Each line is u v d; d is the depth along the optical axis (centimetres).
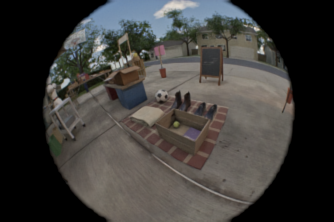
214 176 53.5
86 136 110.1
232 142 73.2
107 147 90.4
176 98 132.7
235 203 30.8
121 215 32.6
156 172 64.2
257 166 46.0
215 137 81.6
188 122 95.6
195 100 147.7
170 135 76.9
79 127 134.4
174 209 38.9
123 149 86.8
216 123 96.5
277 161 37.0
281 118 71.4
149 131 103.6
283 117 70.7
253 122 84.9
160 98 143.6
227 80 212.1
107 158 77.8
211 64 182.2
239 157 59.3
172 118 102.1
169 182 56.3
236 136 77.2
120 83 139.7
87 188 46.1
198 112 109.1
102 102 220.1
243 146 66.2
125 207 39.4
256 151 57.0
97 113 169.1
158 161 72.4
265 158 47.3
